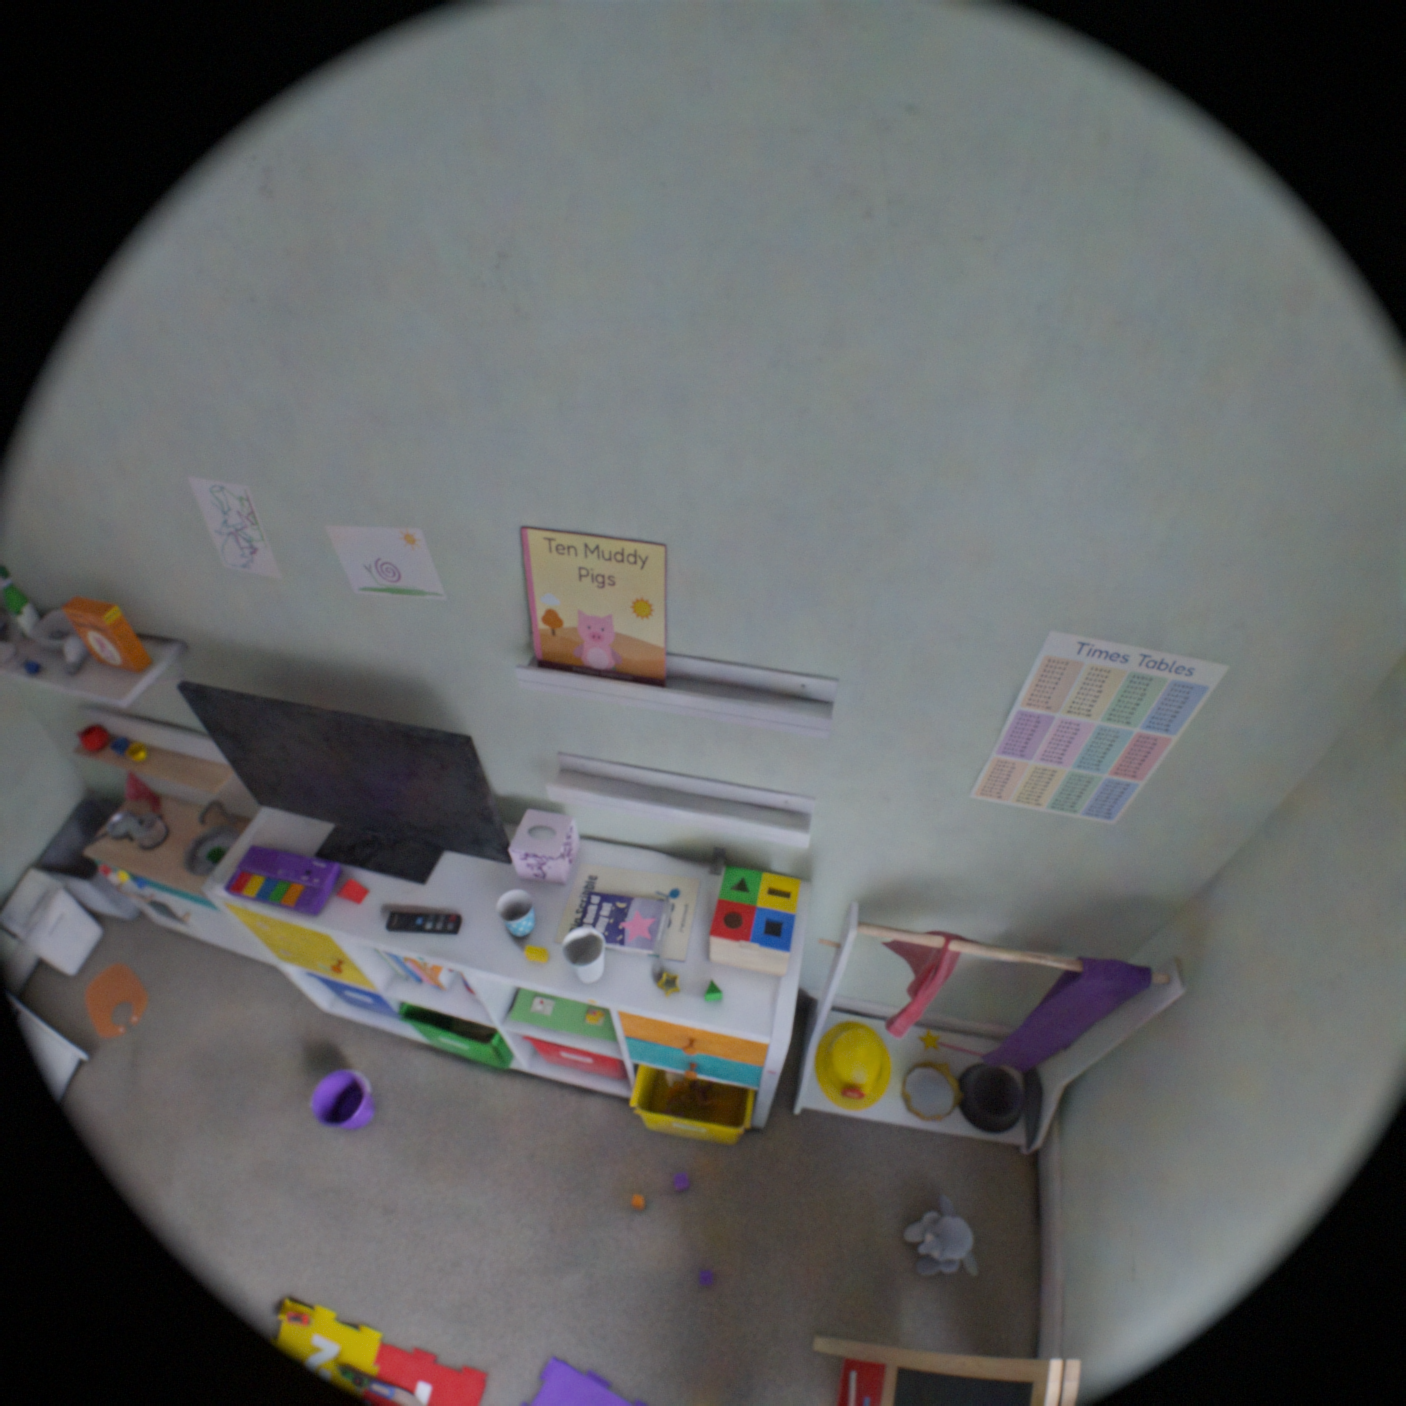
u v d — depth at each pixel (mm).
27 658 1446
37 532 1341
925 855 1484
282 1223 1619
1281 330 668
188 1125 1769
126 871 1871
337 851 1612
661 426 923
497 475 1029
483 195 748
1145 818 1263
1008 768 1244
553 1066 1964
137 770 1759
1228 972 1220
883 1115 1859
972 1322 1536
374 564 1208
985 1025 2017
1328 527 808
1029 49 544
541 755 1514
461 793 1380
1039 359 763
